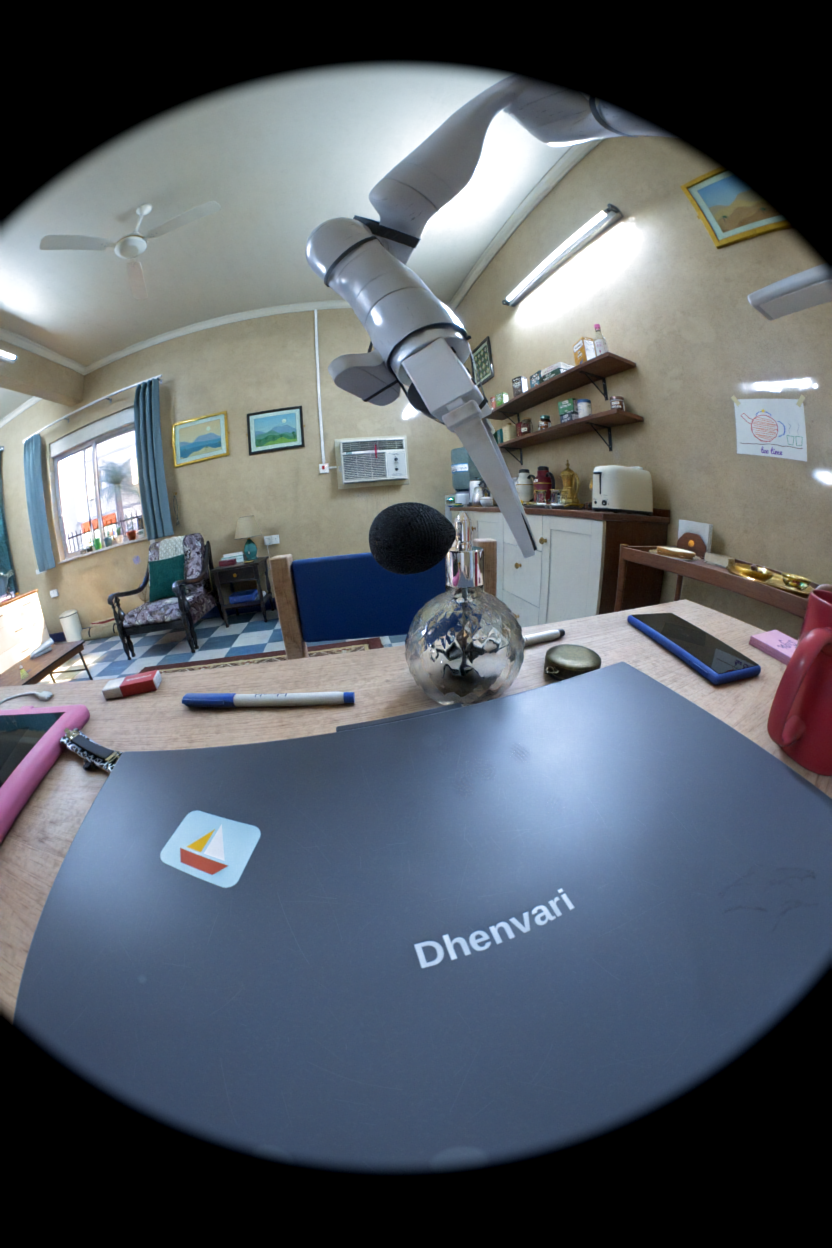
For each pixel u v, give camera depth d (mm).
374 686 248
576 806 99
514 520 210
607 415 1070
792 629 547
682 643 234
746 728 129
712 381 621
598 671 189
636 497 1017
